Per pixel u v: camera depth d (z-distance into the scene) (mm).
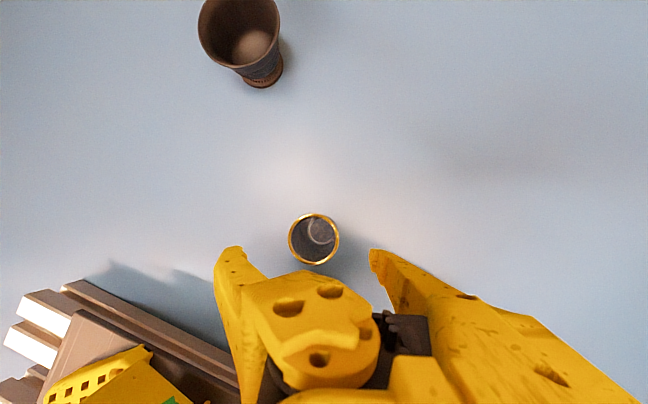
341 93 197
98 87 212
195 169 206
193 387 158
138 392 114
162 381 125
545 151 187
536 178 187
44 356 171
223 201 204
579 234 185
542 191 187
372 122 196
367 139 196
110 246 211
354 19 197
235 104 203
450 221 191
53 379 164
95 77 212
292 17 200
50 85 215
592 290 184
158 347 178
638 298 182
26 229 217
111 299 204
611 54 183
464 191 191
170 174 207
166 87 208
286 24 200
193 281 206
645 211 182
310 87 199
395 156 194
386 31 195
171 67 207
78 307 182
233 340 67
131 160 210
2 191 218
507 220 188
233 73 203
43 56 215
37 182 216
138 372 122
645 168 182
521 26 188
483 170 190
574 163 185
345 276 197
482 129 190
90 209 212
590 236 184
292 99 200
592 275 184
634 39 182
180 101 207
